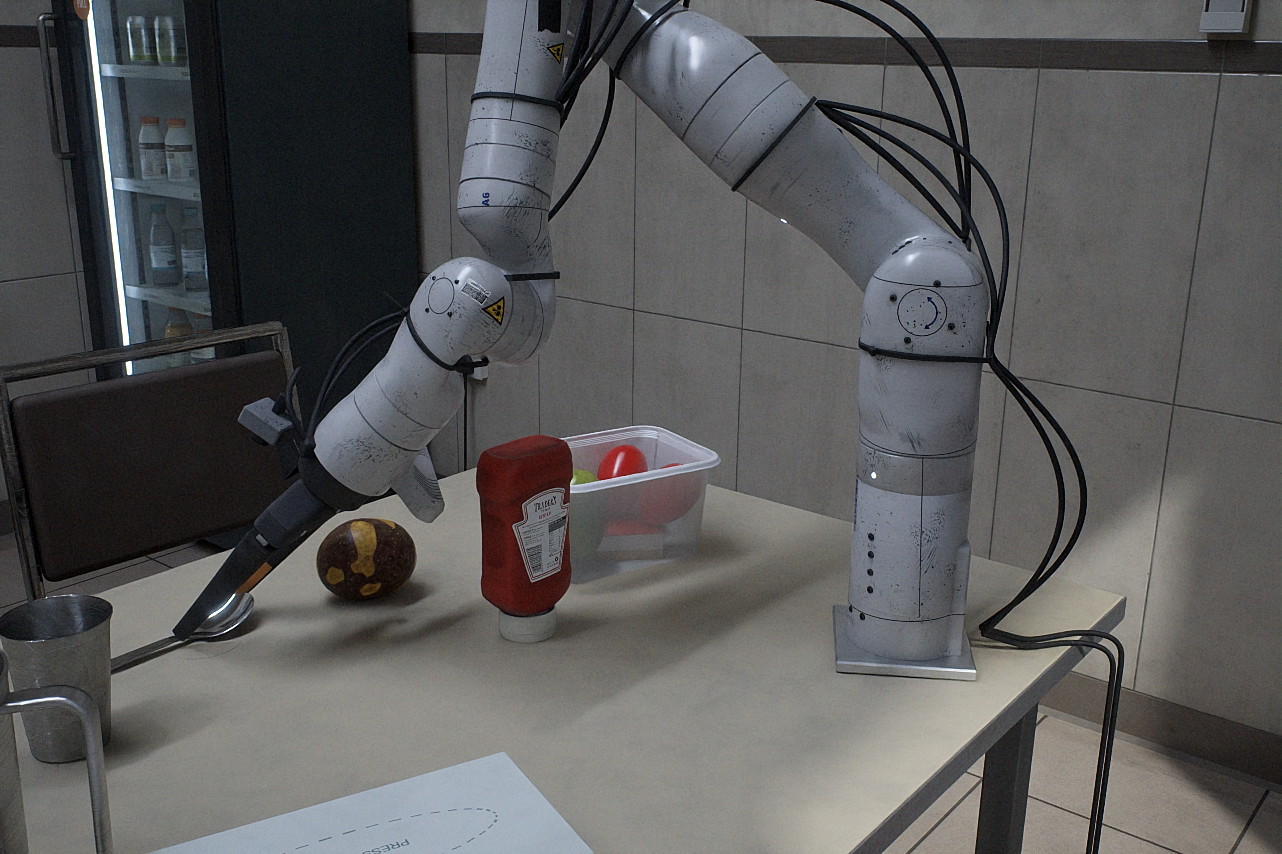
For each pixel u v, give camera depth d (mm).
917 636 1012
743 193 995
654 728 932
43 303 3192
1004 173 2278
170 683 987
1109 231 2185
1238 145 2028
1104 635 1094
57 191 3164
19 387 3186
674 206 2755
